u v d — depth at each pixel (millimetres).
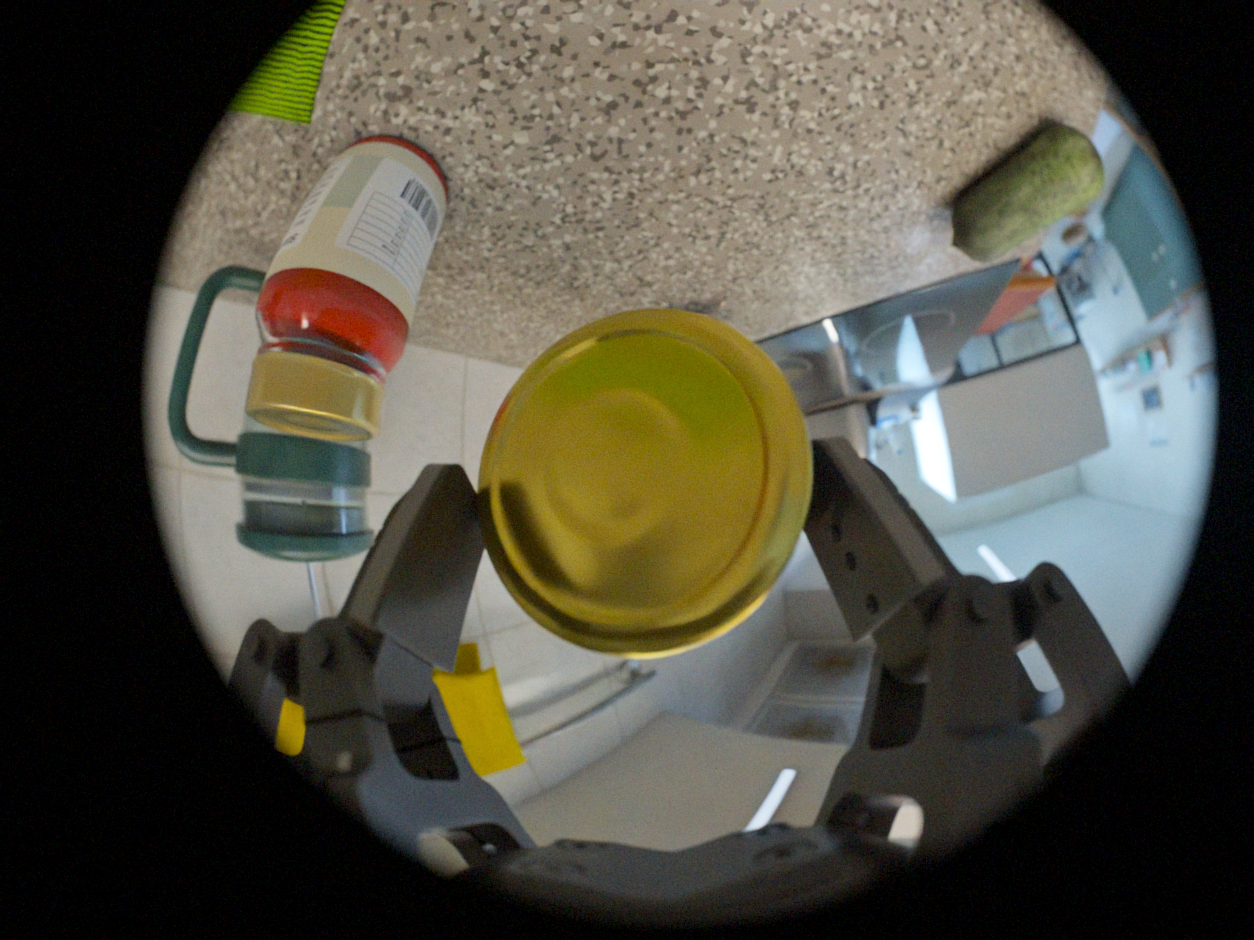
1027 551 1541
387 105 63
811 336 393
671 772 226
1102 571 652
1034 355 1150
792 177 154
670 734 307
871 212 179
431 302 208
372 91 52
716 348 59
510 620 263
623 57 81
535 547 53
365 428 80
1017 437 1173
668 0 58
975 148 107
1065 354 1005
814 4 55
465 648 196
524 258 192
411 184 87
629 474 55
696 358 61
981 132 94
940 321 374
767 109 110
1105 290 1056
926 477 2297
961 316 359
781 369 516
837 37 68
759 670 637
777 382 54
